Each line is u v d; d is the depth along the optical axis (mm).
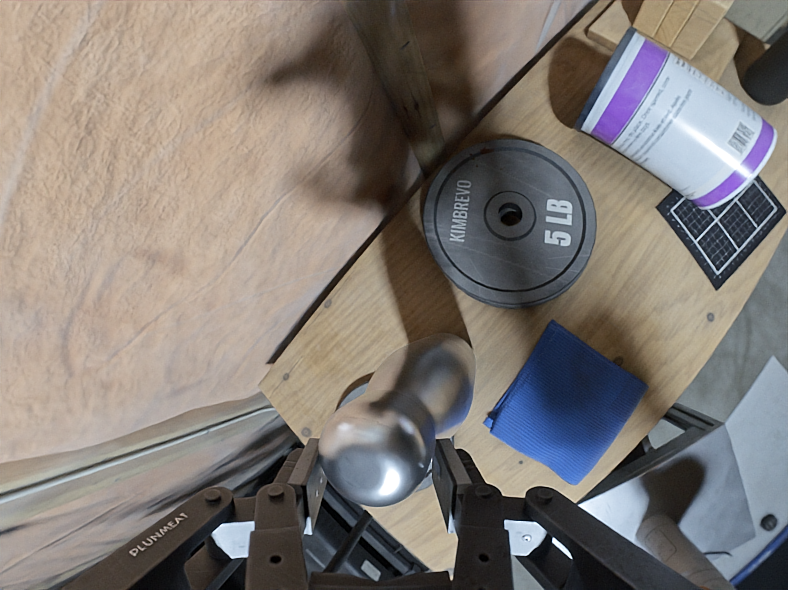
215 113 148
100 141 108
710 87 161
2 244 88
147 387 260
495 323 327
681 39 230
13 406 133
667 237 270
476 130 349
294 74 165
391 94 278
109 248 149
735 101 155
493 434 297
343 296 385
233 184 197
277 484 77
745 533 308
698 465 366
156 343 242
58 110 82
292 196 255
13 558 195
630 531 392
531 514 67
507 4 240
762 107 222
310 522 80
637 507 395
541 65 327
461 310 340
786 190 213
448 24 230
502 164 308
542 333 311
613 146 261
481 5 222
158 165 145
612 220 293
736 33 218
